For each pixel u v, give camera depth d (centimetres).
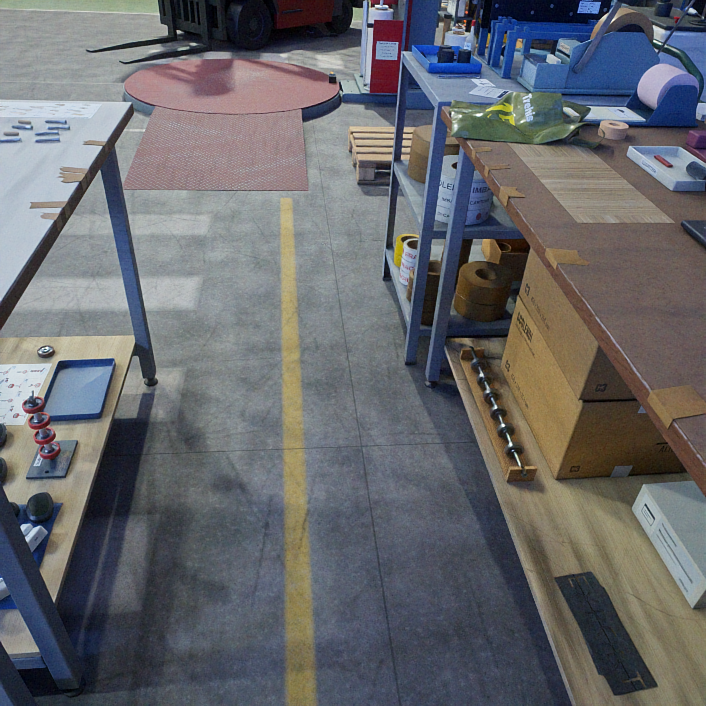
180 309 240.4
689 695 114.3
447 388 209.7
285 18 624.5
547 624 124.2
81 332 225.5
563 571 134.1
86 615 139.8
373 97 481.5
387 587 148.9
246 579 148.9
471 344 200.0
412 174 220.6
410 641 138.5
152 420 190.8
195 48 588.8
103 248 276.5
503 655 136.9
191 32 655.6
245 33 596.6
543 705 128.9
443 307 189.9
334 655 135.2
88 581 146.5
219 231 295.2
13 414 164.6
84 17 710.5
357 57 610.0
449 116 155.4
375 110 467.6
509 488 152.2
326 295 253.6
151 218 302.9
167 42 624.5
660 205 115.2
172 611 141.5
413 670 133.4
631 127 154.3
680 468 157.7
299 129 403.6
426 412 199.6
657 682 115.9
